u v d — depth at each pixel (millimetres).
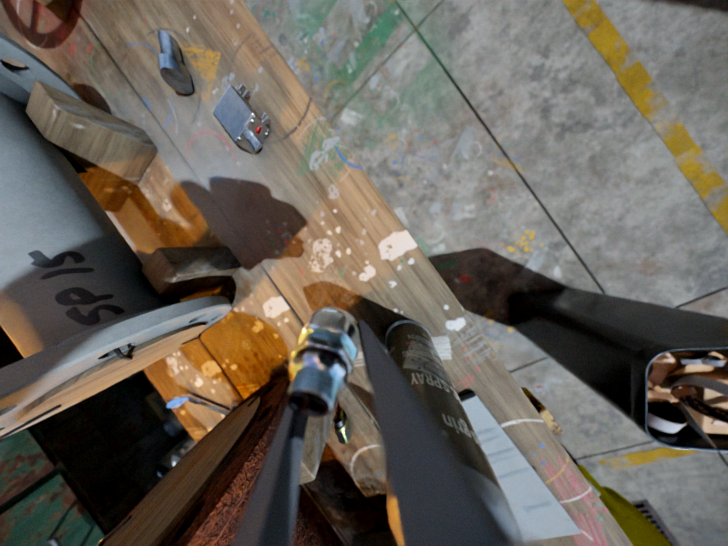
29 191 153
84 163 221
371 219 205
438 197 854
